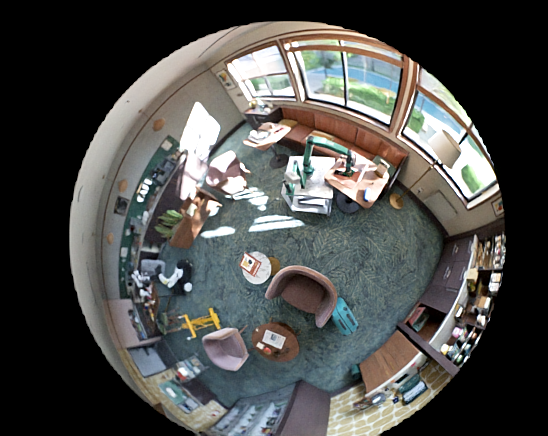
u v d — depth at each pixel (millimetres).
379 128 1094
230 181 1785
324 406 917
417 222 1568
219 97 1837
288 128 1623
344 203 1944
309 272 1224
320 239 1981
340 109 1258
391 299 1524
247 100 2007
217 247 2449
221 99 1930
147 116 711
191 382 1724
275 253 2124
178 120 1587
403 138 960
